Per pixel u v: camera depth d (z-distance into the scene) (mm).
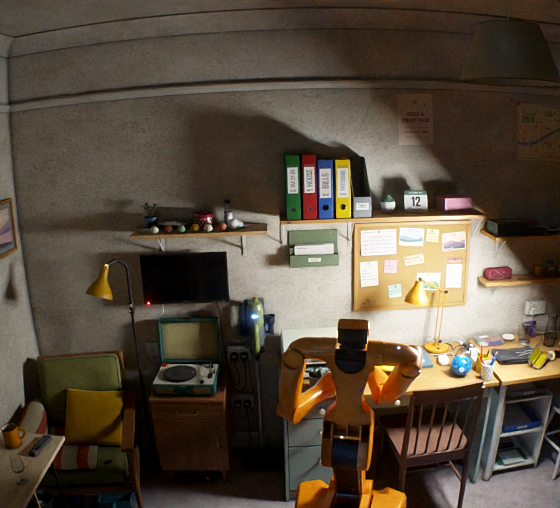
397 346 1954
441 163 2934
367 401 2651
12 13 2106
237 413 3301
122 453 2688
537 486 2664
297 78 2823
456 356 2728
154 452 3319
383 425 2794
